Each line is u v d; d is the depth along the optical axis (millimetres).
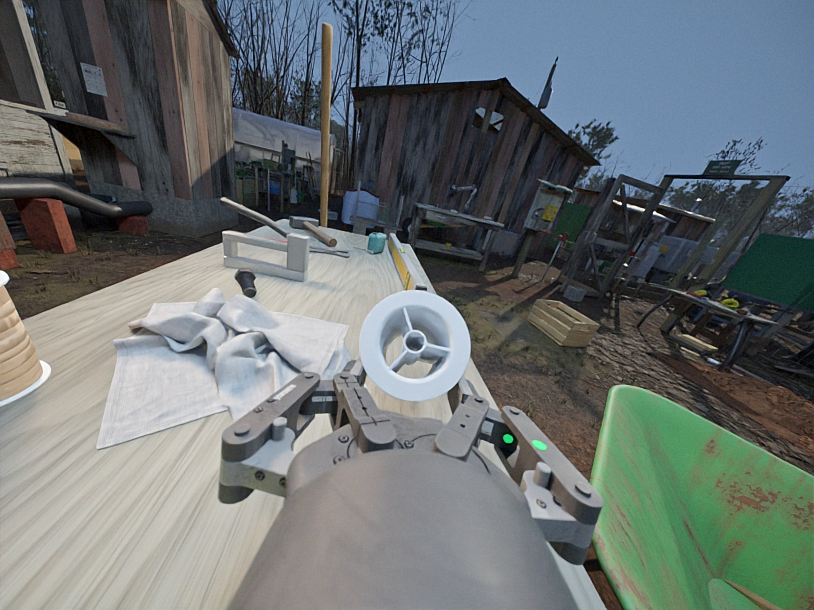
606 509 367
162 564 148
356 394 117
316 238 915
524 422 127
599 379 1955
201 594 142
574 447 1285
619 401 623
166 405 233
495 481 59
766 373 2906
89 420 209
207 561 153
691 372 2459
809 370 3412
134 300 364
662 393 1976
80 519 157
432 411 300
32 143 2920
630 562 334
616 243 3880
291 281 539
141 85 2198
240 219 3964
